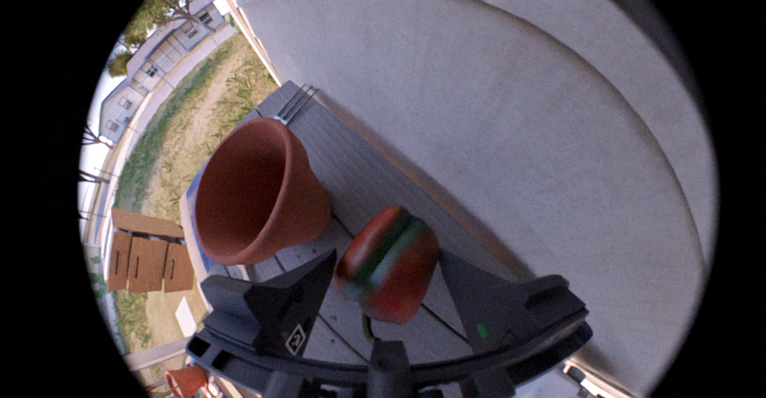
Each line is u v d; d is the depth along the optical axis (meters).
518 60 0.069
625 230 0.064
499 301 0.055
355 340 0.194
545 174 0.108
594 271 0.107
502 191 0.164
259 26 0.279
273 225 0.104
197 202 0.111
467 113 0.130
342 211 0.252
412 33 0.101
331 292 0.216
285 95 0.344
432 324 0.201
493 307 0.058
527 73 0.070
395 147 0.309
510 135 0.113
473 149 0.156
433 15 0.079
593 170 0.071
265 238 0.101
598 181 0.071
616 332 0.096
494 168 0.152
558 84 0.060
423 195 0.258
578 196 0.091
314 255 0.233
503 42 0.066
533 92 0.076
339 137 0.293
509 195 0.159
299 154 0.130
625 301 0.076
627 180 0.052
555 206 0.117
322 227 0.226
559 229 0.126
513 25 0.055
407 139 0.257
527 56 0.063
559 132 0.079
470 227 0.335
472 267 0.086
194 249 0.227
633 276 0.064
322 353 0.185
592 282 0.115
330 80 0.286
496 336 0.052
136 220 0.436
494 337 0.053
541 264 0.199
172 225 0.817
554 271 0.181
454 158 0.206
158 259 0.486
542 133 0.090
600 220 0.082
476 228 0.295
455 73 0.108
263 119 0.134
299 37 0.208
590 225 0.092
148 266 0.397
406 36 0.107
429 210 0.251
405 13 0.088
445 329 0.198
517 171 0.131
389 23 0.104
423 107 0.164
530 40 0.055
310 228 0.184
